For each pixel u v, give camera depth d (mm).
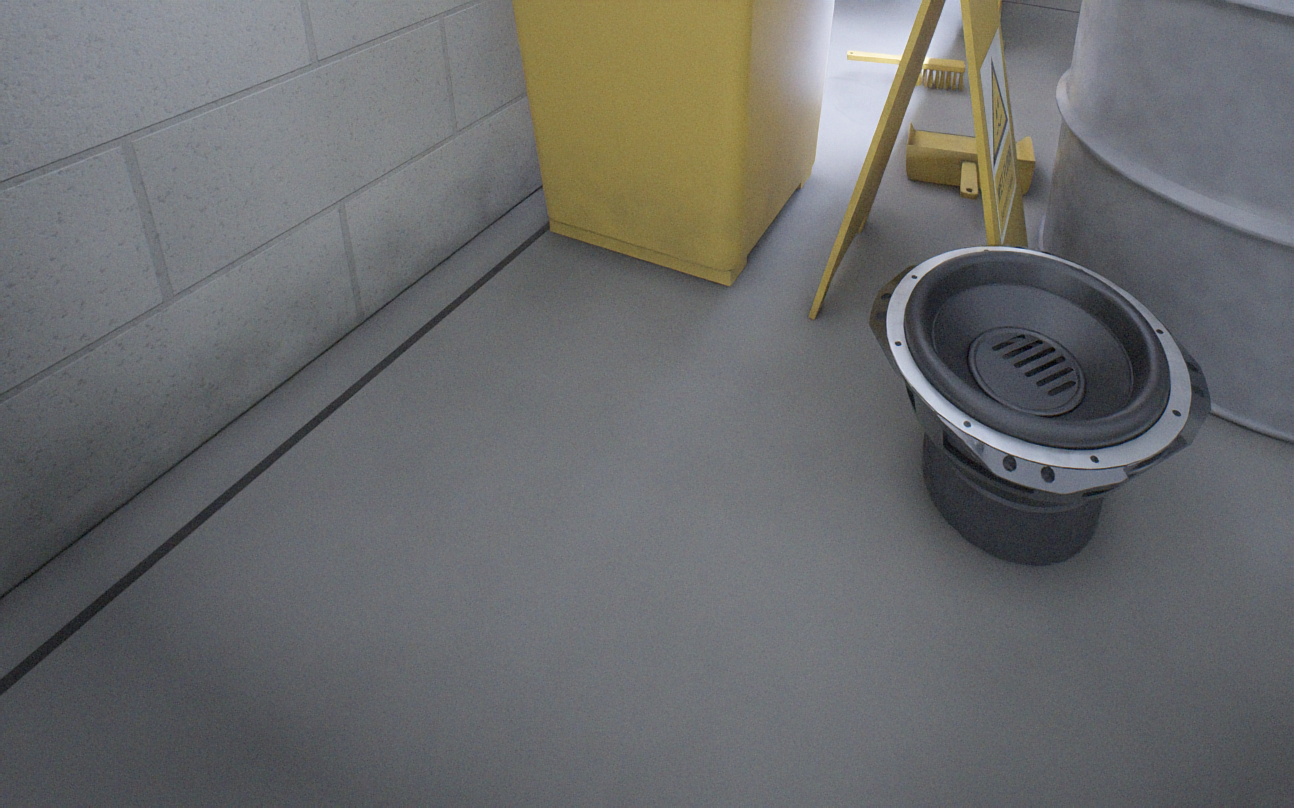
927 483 874
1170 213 983
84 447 798
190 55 820
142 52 779
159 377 849
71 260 757
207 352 891
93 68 745
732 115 1068
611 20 1083
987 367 843
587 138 1180
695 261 1185
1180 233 977
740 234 1161
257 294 934
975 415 726
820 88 1409
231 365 920
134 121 783
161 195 817
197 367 884
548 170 1238
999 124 1079
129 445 835
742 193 1132
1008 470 745
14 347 731
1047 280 924
